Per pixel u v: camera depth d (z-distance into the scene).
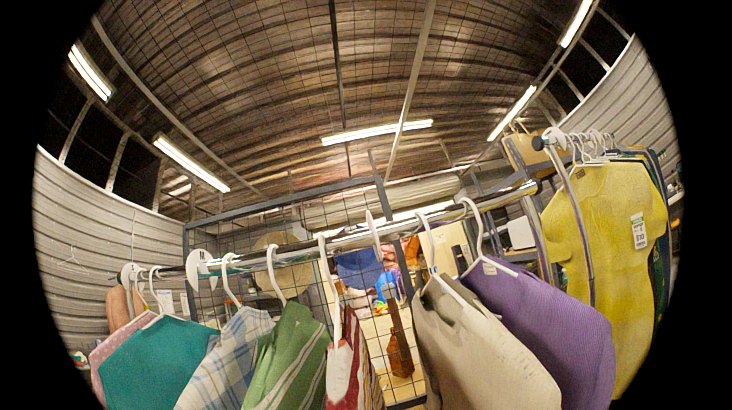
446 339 0.223
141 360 0.115
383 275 4.936
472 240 2.820
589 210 0.290
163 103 1.242
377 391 0.314
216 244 2.819
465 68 1.878
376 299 5.494
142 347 0.135
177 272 0.261
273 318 2.298
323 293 2.622
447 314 0.282
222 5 0.721
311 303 2.539
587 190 0.302
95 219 0.628
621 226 0.171
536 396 0.050
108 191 0.843
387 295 0.576
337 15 1.131
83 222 0.459
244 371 0.183
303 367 0.212
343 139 1.822
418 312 0.363
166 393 0.117
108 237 0.779
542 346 0.123
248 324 0.249
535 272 2.564
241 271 0.276
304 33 1.279
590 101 1.088
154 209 1.571
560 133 0.315
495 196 0.304
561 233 0.414
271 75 1.610
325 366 0.299
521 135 0.822
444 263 4.501
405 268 0.585
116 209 0.942
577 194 0.343
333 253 0.285
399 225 0.291
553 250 0.444
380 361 2.089
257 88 1.640
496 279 0.264
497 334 0.123
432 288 0.334
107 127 0.864
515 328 0.178
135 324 0.175
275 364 0.155
